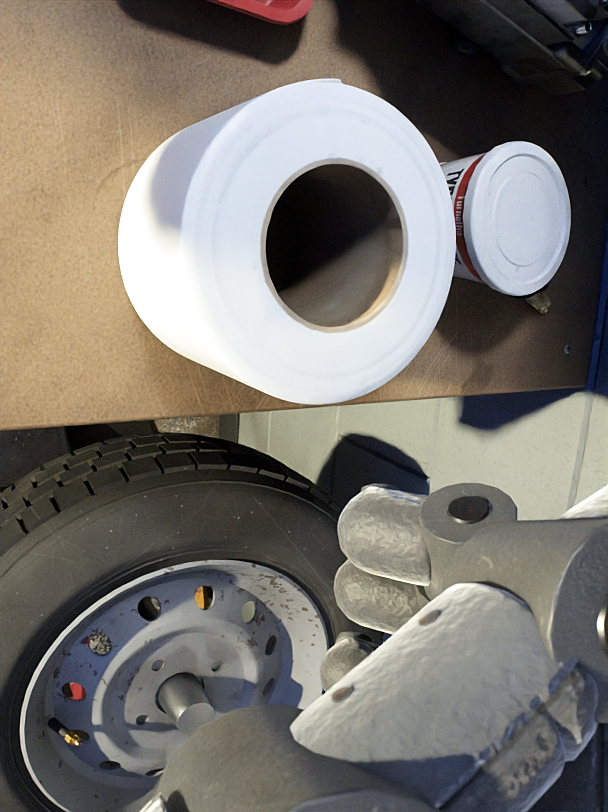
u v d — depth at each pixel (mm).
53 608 521
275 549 628
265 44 356
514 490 695
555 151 502
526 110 475
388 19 393
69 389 347
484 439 732
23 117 300
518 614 50
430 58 417
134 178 338
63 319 337
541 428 657
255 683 687
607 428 586
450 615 53
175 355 375
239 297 272
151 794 662
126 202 333
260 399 412
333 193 335
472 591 55
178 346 336
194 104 344
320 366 301
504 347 519
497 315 506
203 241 258
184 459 589
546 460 653
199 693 622
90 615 555
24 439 1171
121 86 321
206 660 655
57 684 586
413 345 328
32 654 525
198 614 631
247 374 283
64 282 332
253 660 677
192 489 574
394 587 115
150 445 613
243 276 270
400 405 864
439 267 325
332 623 699
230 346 275
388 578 116
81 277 336
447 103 433
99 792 622
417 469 840
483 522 94
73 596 529
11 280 318
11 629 507
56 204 320
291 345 290
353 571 119
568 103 498
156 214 283
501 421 707
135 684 616
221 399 397
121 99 323
